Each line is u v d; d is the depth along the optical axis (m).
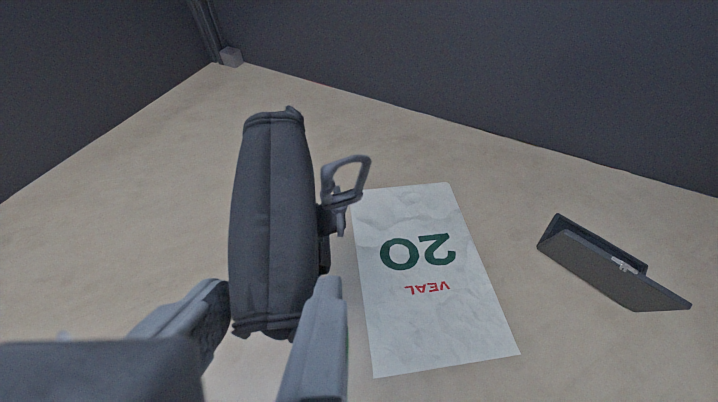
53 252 0.419
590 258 0.357
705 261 0.438
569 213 0.486
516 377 0.340
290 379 0.072
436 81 0.570
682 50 0.390
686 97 0.427
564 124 0.530
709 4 0.350
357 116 0.627
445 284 0.404
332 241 0.442
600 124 0.504
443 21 0.485
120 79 0.565
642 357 0.356
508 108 0.551
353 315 0.377
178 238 0.438
